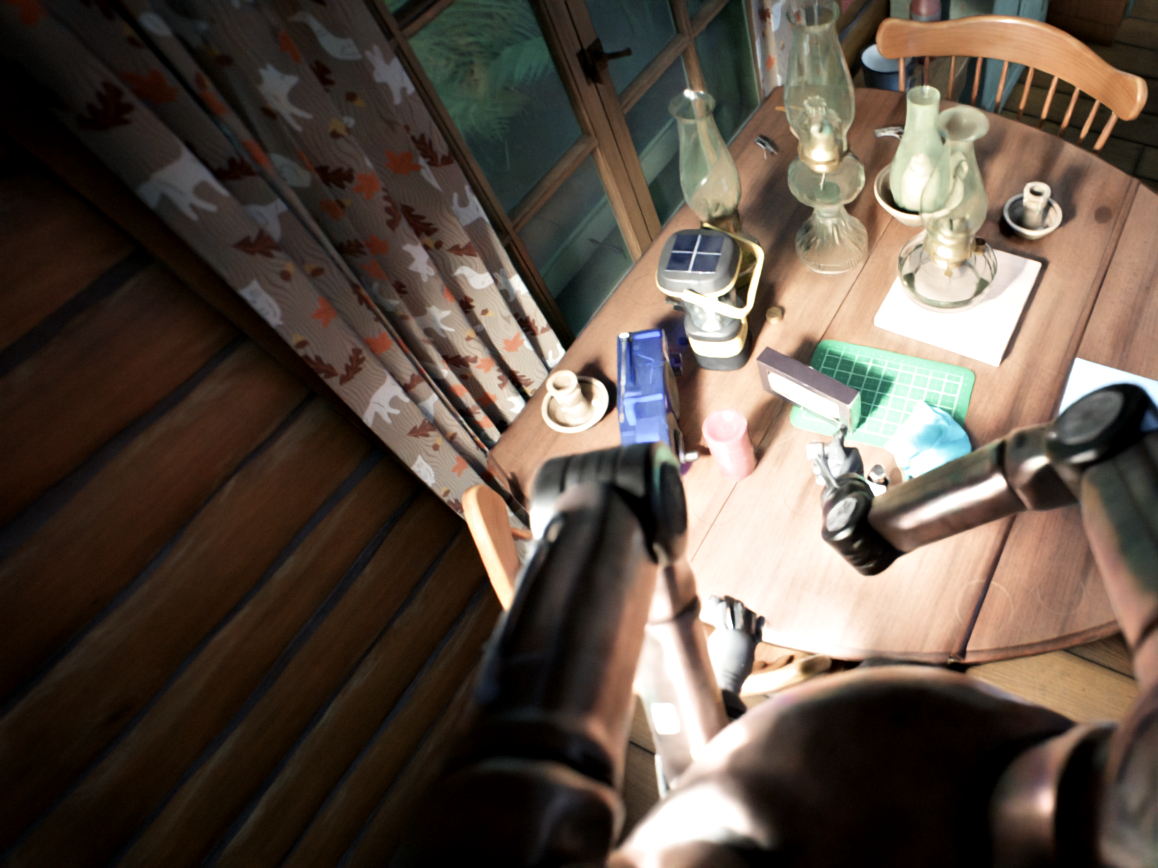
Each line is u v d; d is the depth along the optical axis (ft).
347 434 3.413
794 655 3.914
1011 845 1.341
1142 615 1.390
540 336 4.107
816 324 4.293
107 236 2.388
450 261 3.327
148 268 2.527
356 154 2.674
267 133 2.426
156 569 2.892
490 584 4.805
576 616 1.370
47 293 2.309
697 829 1.536
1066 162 4.904
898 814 1.520
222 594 3.135
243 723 3.473
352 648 3.880
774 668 3.748
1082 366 4.074
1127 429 1.836
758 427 3.961
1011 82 8.936
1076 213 4.669
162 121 2.196
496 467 3.904
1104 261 4.465
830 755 1.585
